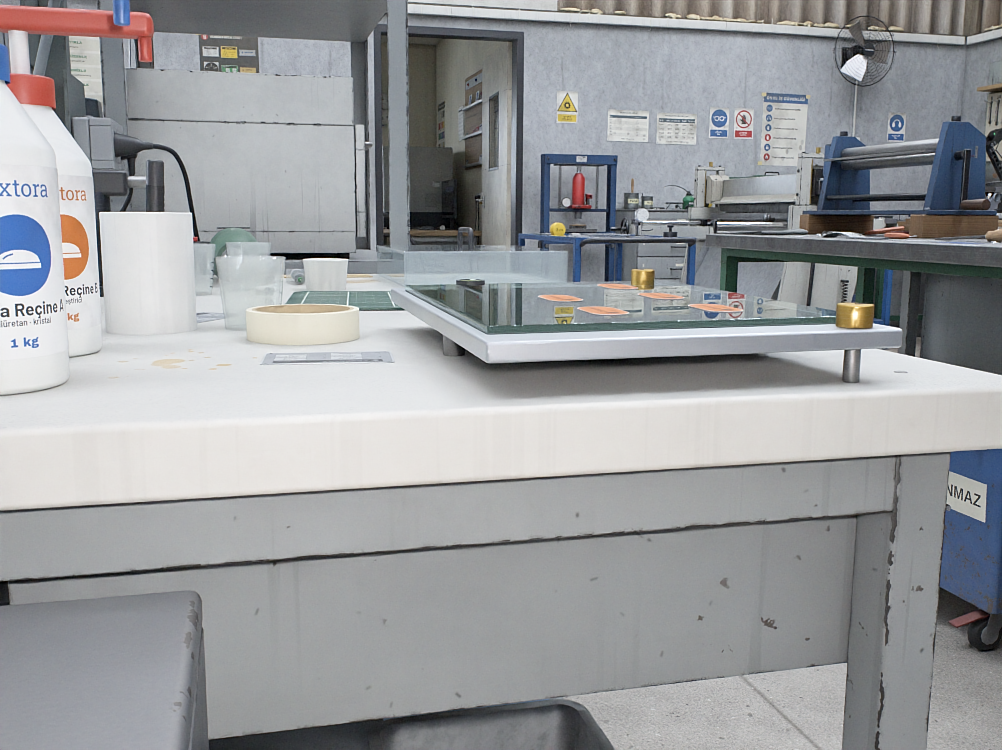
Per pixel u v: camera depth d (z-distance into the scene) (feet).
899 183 23.886
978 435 1.942
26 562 1.625
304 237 5.714
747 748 5.504
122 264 2.642
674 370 2.108
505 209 22.244
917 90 23.617
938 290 10.140
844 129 23.294
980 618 6.680
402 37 5.519
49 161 1.808
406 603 1.948
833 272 14.149
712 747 5.512
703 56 22.140
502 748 3.160
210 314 3.200
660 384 1.931
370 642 1.942
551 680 2.055
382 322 3.016
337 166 5.699
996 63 22.673
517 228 21.676
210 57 19.571
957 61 23.766
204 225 5.566
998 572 6.475
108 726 1.137
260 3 6.009
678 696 6.096
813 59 22.819
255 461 1.595
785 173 23.089
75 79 4.769
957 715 5.885
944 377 2.038
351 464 1.635
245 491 1.599
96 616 1.447
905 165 8.844
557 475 1.736
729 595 2.130
